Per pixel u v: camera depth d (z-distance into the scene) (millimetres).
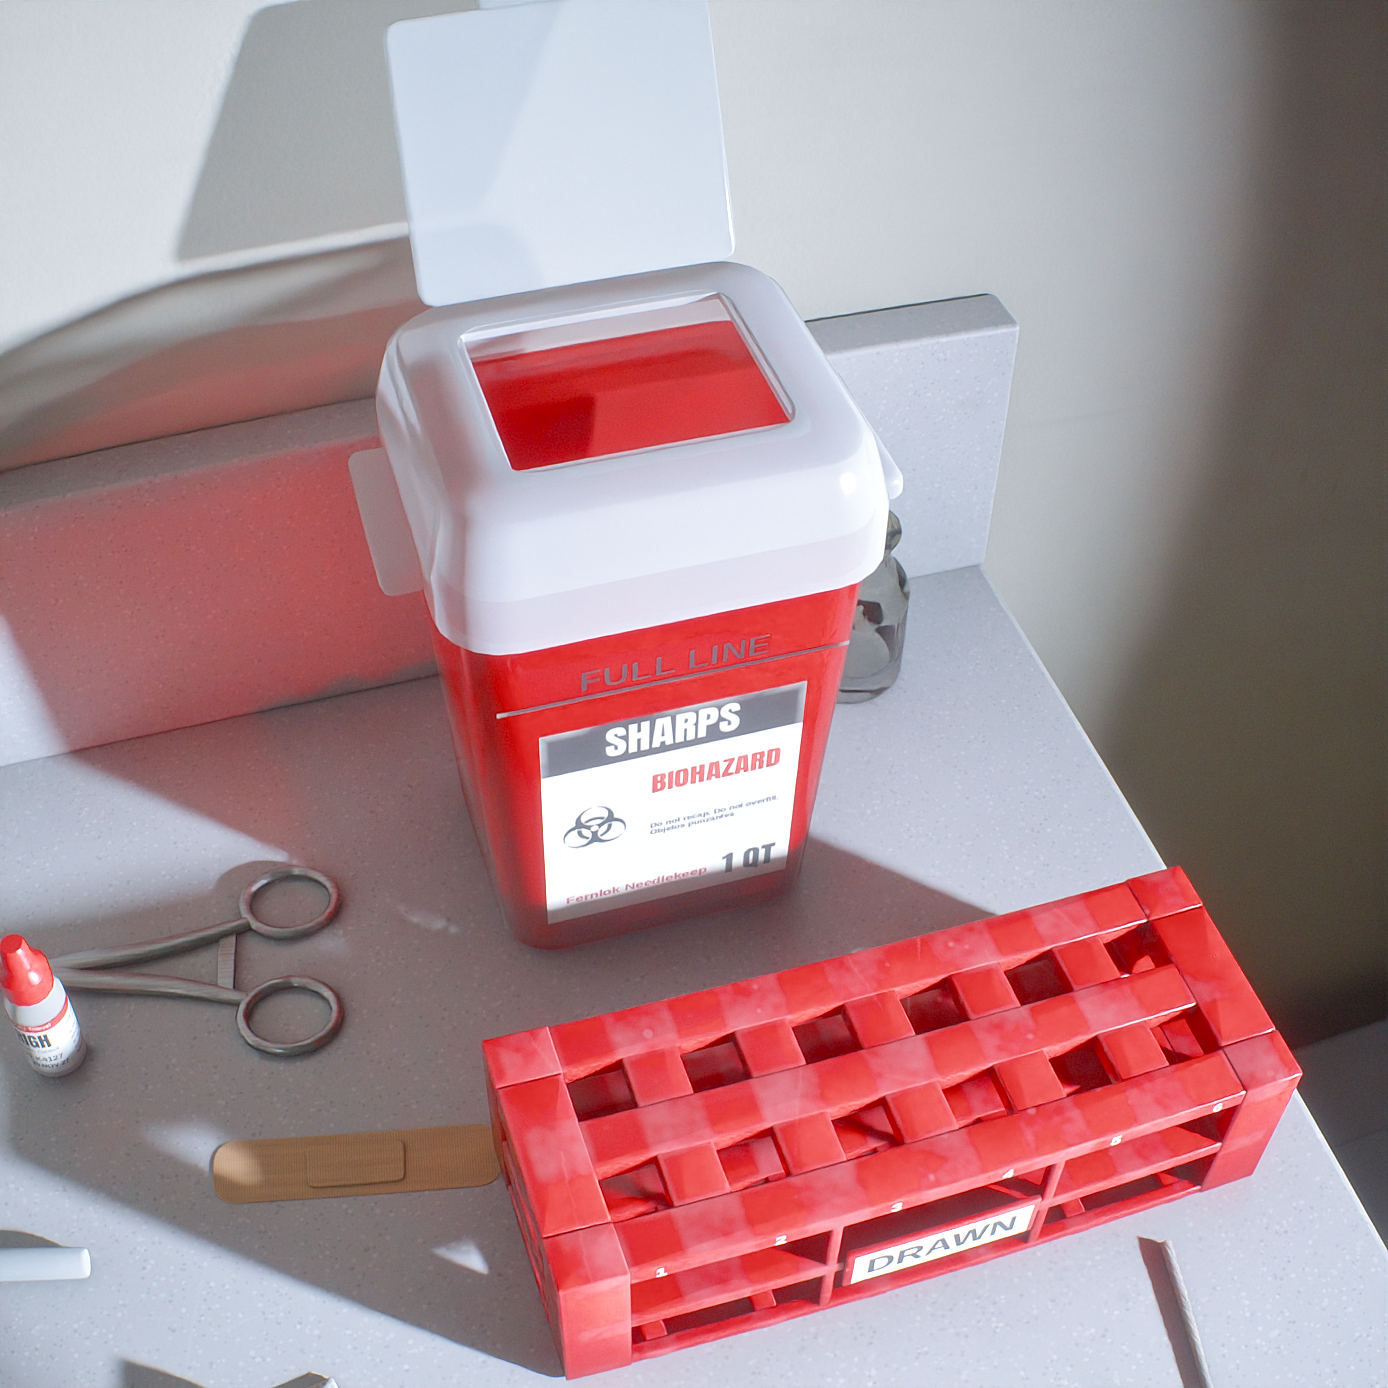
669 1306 422
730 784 490
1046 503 665
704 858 511
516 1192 444
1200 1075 442
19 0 424
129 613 544
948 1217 440
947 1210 442
